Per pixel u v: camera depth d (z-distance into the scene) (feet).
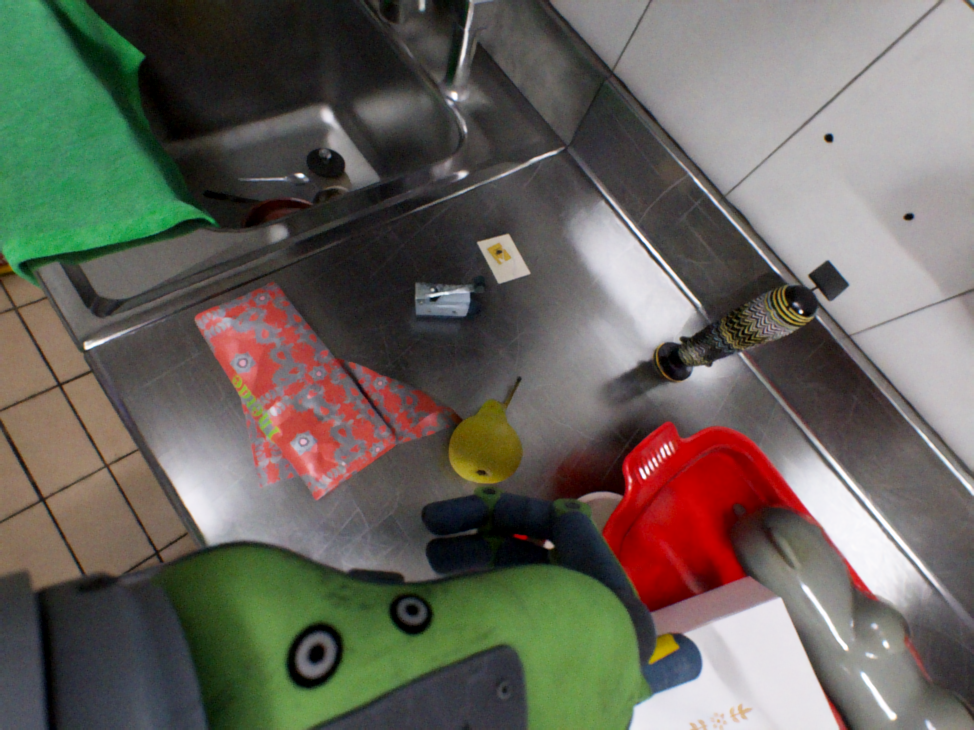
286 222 1.390
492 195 1.656
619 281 1.683
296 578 0.221
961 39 0.934
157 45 1.829
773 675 0.837
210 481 1.056
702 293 1.719
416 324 1.367
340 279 1.349
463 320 1.421
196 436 1.082
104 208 1.224
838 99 1.141
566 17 1.617
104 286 1.165
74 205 1.201
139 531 3.157
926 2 0.945
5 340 3.346
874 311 1.331
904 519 1.551
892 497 1.543
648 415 1.495
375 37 1.944
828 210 1.287
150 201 1.252
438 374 1.327
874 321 1.345
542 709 0.245
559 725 0.251
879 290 1.292
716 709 0.834
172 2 1.746
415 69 1.847
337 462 1.100
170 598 0.191
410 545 1.131
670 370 1.569
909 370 1.339
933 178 1.079
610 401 1.471
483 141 1.777
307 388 1.122
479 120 1.815
